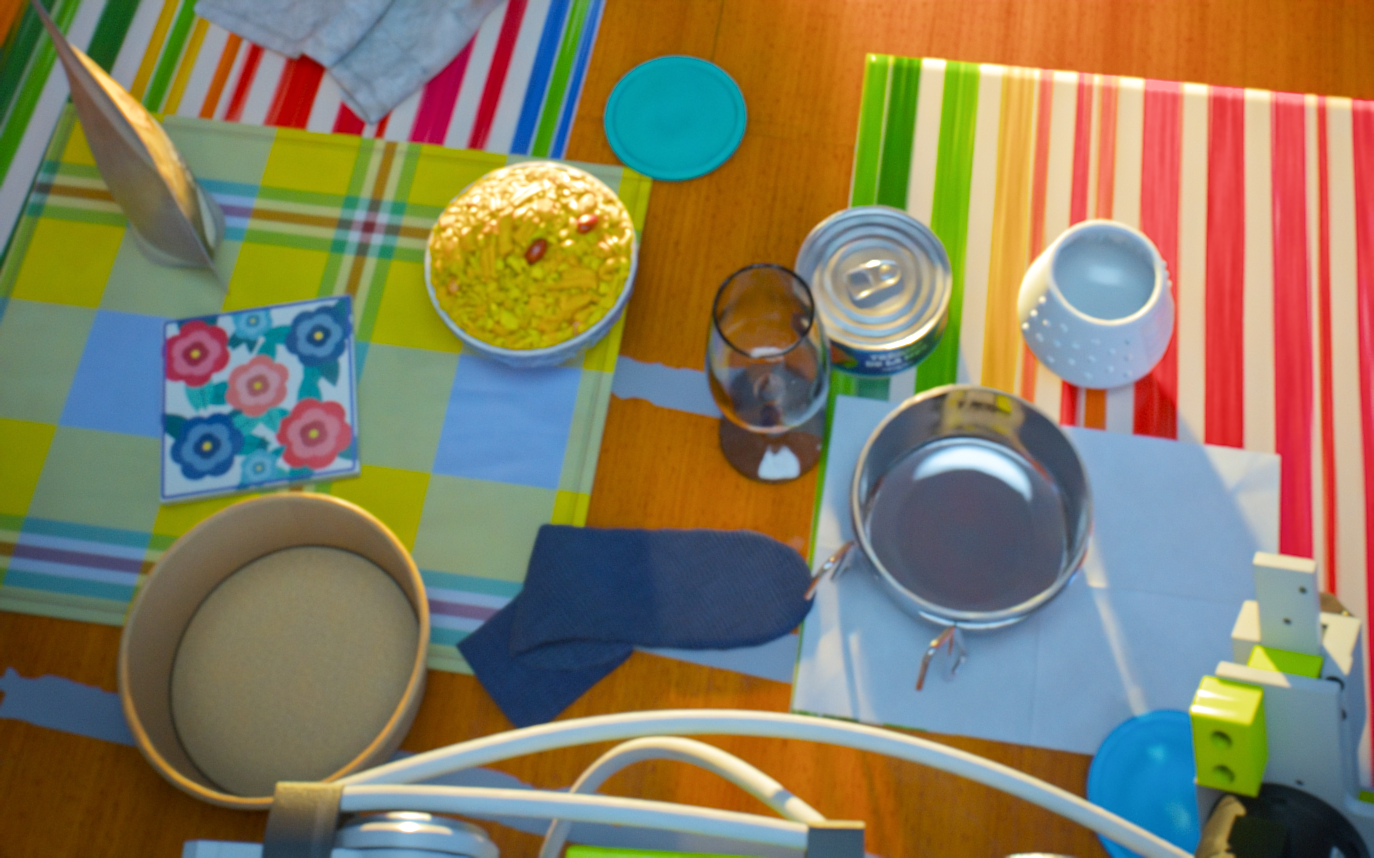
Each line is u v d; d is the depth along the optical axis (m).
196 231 1.113
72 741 1.036
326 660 1.046
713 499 1.096
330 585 1.066
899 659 1.048
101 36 1.258
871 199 1.188
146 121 1.089
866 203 1.187
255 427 1.111
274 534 1.063
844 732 0.623
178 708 1.036
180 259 1.151
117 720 1.041
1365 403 1.116
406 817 0.572
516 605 1.063
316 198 1.195
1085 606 1.060
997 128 1.212
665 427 1.118
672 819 0.579
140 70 1.245
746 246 1.175
